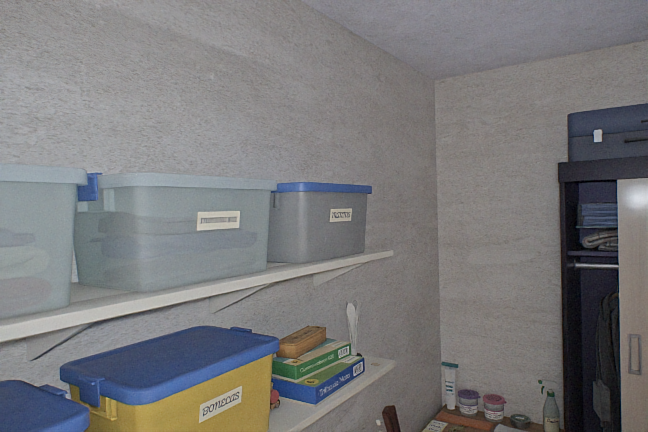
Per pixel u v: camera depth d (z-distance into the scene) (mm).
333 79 1782
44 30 912
